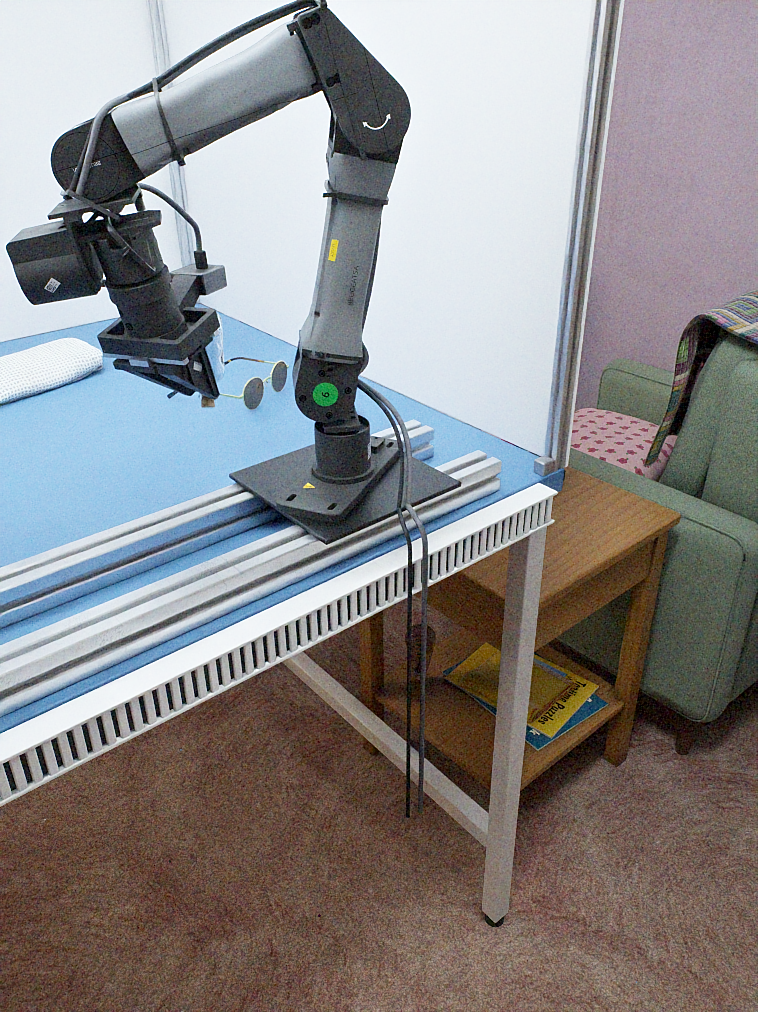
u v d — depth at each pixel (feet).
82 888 5.228
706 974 4.737
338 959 4.818
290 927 4.985
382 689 5.841
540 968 4.765
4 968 4.813
